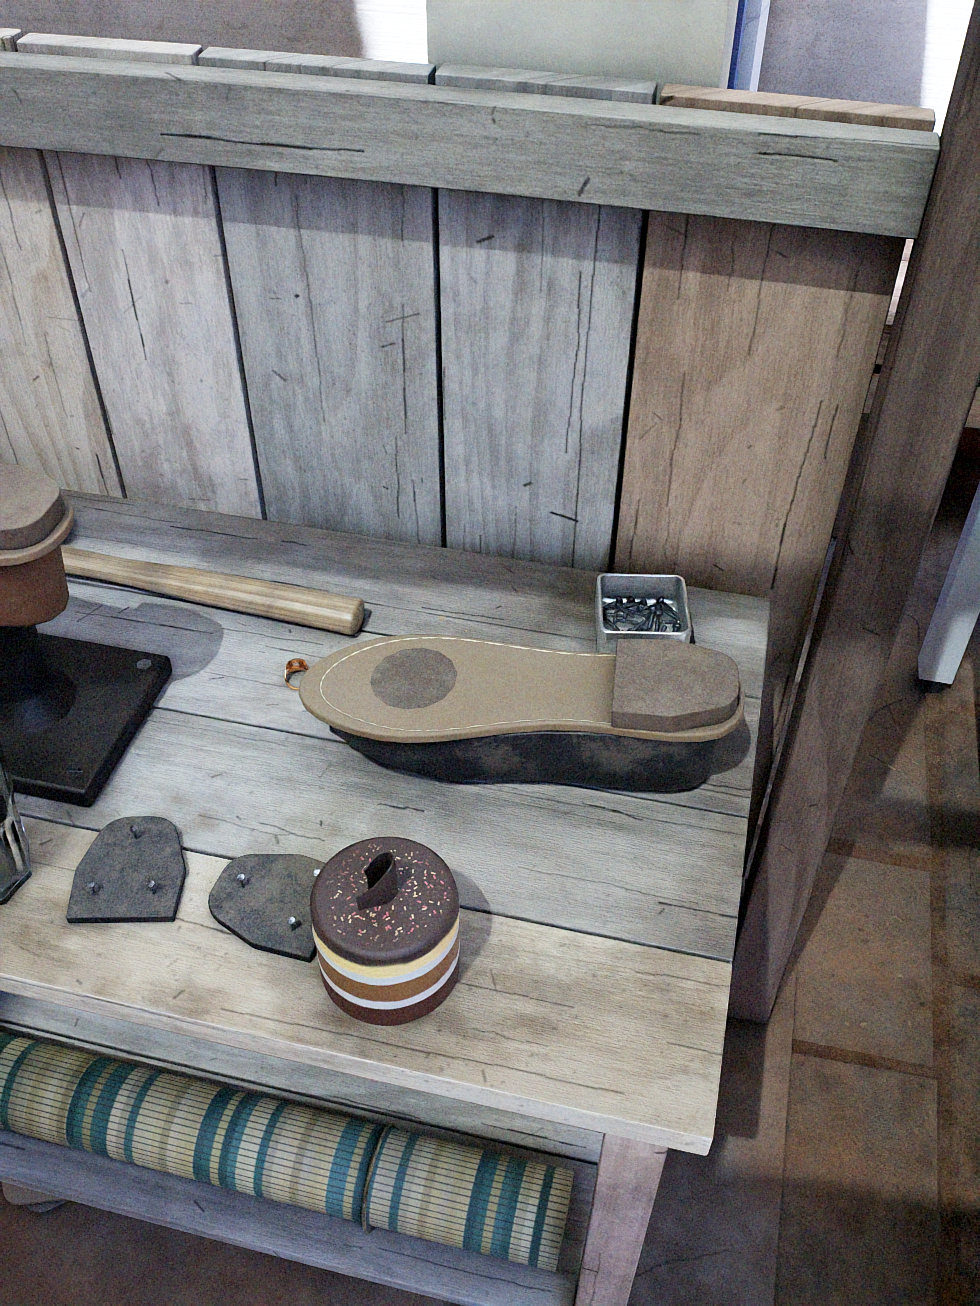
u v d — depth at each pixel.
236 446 1.053
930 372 0.792
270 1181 1.010
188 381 1.016
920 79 1.806
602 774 0.817
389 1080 0.704
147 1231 1.211
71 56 0.840
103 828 0.804
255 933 0.746
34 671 0.836
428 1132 1.111
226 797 0.833
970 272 0.741
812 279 0.828
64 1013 1.196
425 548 1.030
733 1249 1.201
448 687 0.816
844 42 1.797
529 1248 0.973
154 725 0.882
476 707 0.801
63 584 0.787
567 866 0.792
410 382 0.965
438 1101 1.132
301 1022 0.711
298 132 0.814
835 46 1.804
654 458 0.959
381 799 0.833
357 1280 1.179
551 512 1.020
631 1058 0.695
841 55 1.810
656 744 0.788
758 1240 1.207
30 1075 1.056
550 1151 1.099
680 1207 1.231
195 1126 1.026
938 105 1.825
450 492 1.032
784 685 1.092
